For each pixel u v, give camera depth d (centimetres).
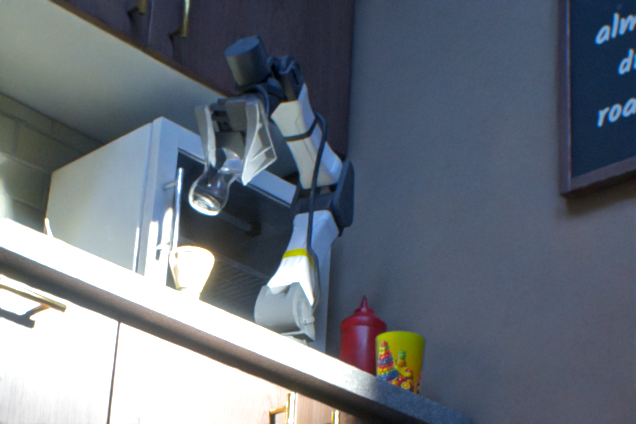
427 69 264.4
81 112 266.4
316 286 230.4
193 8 253.5
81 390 184.8
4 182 258.2
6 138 260.6
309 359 208.8
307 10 274.7
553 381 221.9
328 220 239.2
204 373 199.9
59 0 233.6
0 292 179.6
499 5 255.1
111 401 187.9
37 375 180.7
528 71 245.1
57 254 181.7
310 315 226.6
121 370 190.0
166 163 237.7
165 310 192.0
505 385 228.8
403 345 232.5
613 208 223.0
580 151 228.2
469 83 255.0
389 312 253.3
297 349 207.6
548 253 230.1
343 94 276.6
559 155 230.2
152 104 261.5
